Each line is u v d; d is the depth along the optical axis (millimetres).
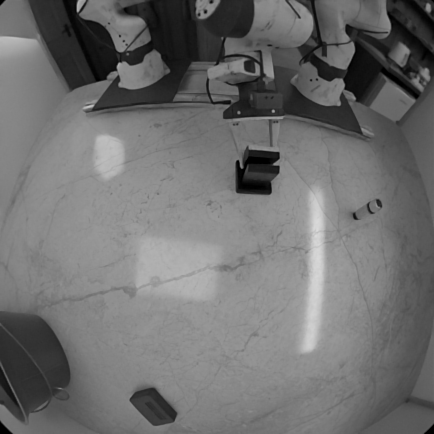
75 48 767
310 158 431
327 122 460
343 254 350
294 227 371
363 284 325
